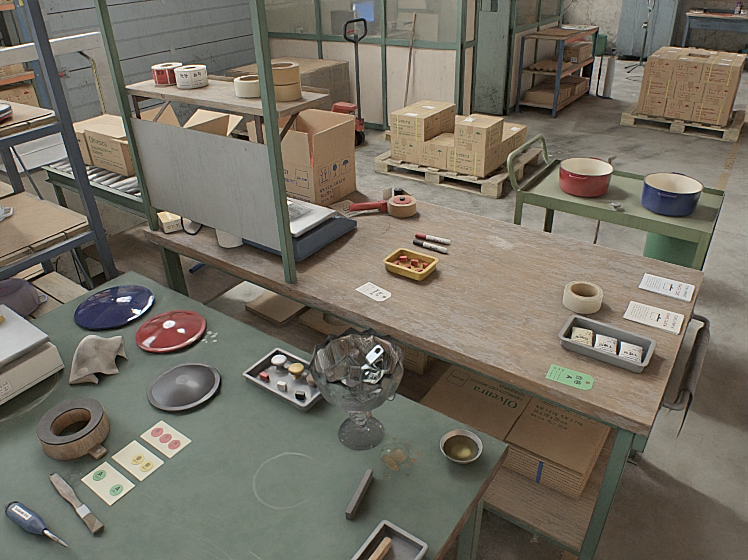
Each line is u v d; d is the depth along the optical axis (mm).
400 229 2094
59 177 2884
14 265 1765
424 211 2227
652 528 1898
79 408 1259
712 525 1892
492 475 1139
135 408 1312
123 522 1042
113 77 1859
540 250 1920
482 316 1594
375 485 1105
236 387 1368
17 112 1821
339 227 2015
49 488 1112
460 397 1963
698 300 3104
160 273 2908
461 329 1544
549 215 2952
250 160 1653
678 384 2522
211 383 1362
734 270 3371
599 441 1776
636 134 5803
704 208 2297
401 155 4824
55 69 1694
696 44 9102
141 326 1585
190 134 1769
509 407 1916
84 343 1416
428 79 5521
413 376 2236
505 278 1768
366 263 1880
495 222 2121
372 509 1057
